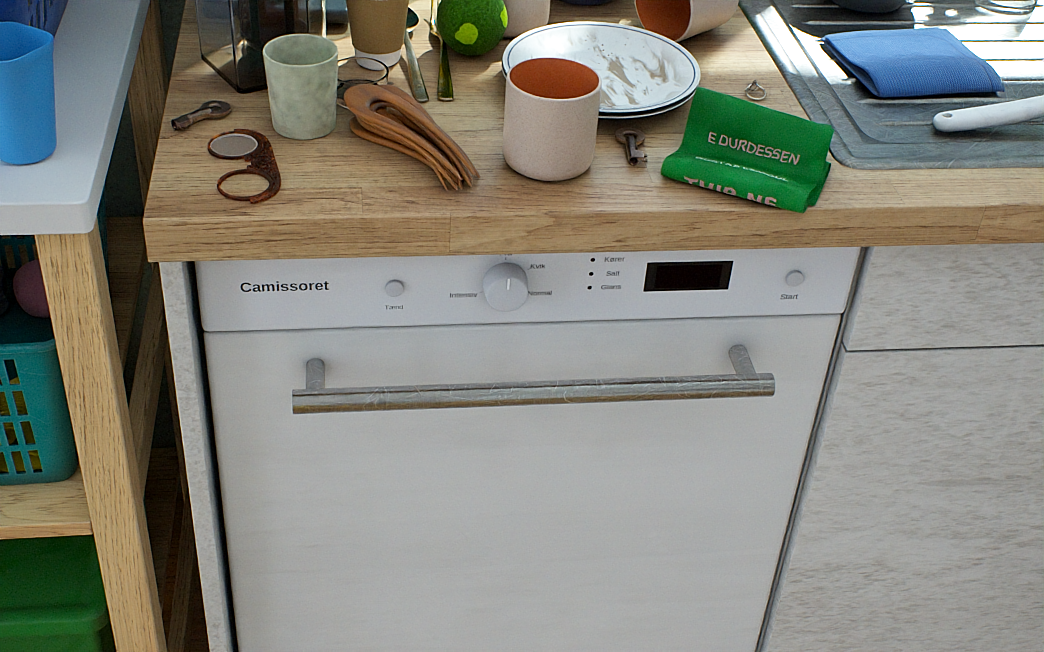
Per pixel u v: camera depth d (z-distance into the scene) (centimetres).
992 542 142.8
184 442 117.9
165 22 156.1
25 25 104.4
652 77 123.4
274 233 103.0
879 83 125.1
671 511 135.1
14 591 141.6
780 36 134.6
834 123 119.8
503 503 131.4
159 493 187.1
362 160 110.1
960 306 121.5
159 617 140.0
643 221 106.7
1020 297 121.7
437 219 104.1
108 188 168.8
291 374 118.0
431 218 104.0
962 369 126.4
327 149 111.3
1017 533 142.4
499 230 105.5
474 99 120.2
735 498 135.1
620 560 138.8
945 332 123.2
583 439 127.4
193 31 128.2
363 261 111.0
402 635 141.8
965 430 131.6
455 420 123.8
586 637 145.9
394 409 114.2
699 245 108.8
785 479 134.3
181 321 109.8
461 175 108.0
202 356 119.1
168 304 108.6
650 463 130.5
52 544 147.3
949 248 117.1
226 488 125.5
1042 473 136.9
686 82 120.7
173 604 173.5
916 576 144.8
